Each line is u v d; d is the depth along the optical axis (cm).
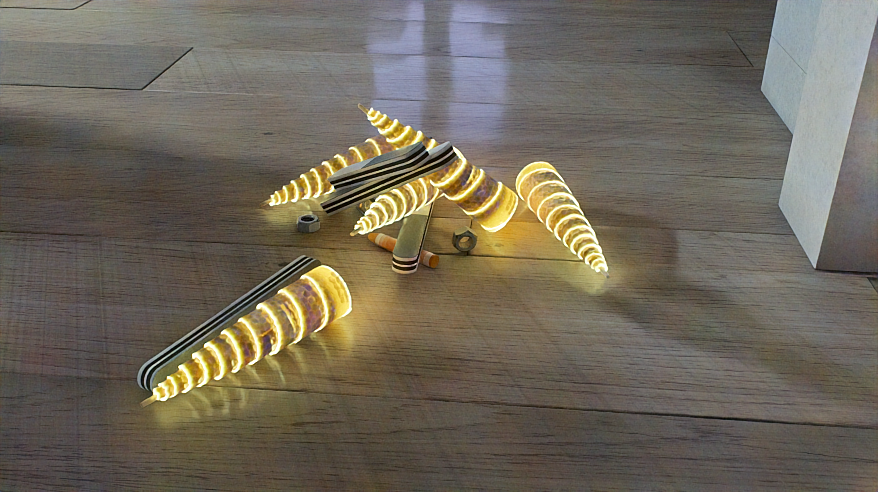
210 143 93.4
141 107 103.0
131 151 91.1
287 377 57.7
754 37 133.0
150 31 132.7
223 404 55.1
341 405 55.1
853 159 66.2
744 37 132.9
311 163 88.8
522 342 61.4
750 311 65.2
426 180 73.7
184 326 62.8
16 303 65.3
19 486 48.7
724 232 76.4
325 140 94.4
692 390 56.8
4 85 109.6
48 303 65.3
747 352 60.6
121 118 99.7
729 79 114.5
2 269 69.7
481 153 91.6
